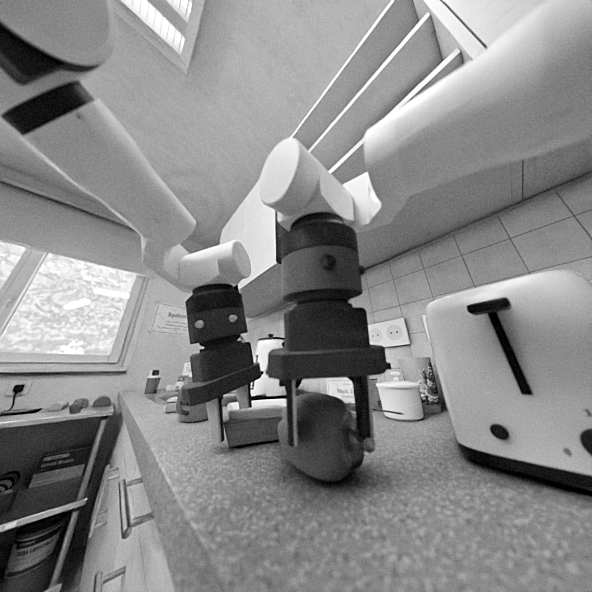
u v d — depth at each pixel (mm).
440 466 204
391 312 668
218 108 1169
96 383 1438
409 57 539
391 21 608
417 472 193
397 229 573
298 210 199
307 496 161
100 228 1719
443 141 125
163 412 564
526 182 439
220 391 260
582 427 155
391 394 408
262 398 588
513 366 190
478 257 526
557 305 181
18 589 815
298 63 1008
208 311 273
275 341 673
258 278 843
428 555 107
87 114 154
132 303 1773
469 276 531
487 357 207
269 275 819
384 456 231
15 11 106
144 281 1906
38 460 1184
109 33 134
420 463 211
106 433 1399
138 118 1203
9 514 846
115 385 1501
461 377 221
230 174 1556
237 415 284
